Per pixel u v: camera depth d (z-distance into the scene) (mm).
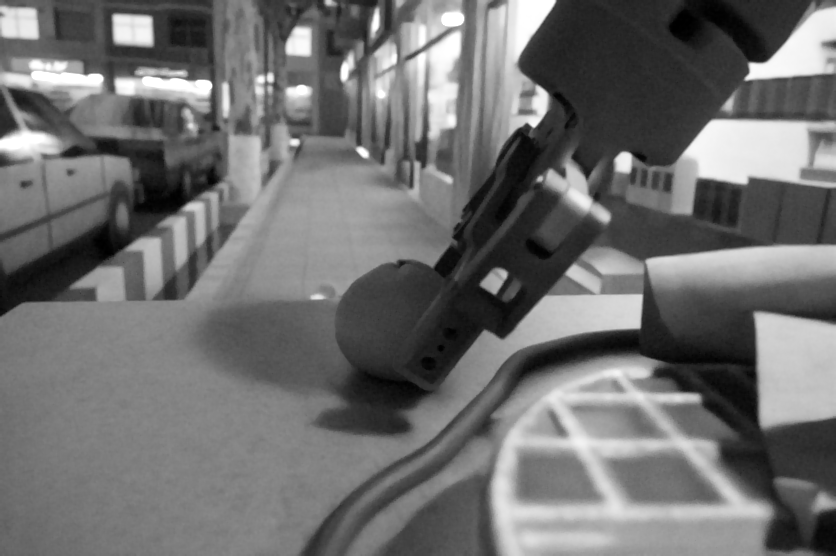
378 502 175
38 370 265
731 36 213
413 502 185
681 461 143
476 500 188
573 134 207
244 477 194
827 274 171
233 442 214
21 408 231
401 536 170
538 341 326
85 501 179
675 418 166
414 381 245
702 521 122
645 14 194
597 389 181
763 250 185
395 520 177
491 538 115
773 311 182
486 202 227
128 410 233
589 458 141
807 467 139
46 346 291
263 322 337
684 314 192
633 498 130
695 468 139
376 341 251
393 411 242
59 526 168
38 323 320
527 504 124
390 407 245
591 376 187
